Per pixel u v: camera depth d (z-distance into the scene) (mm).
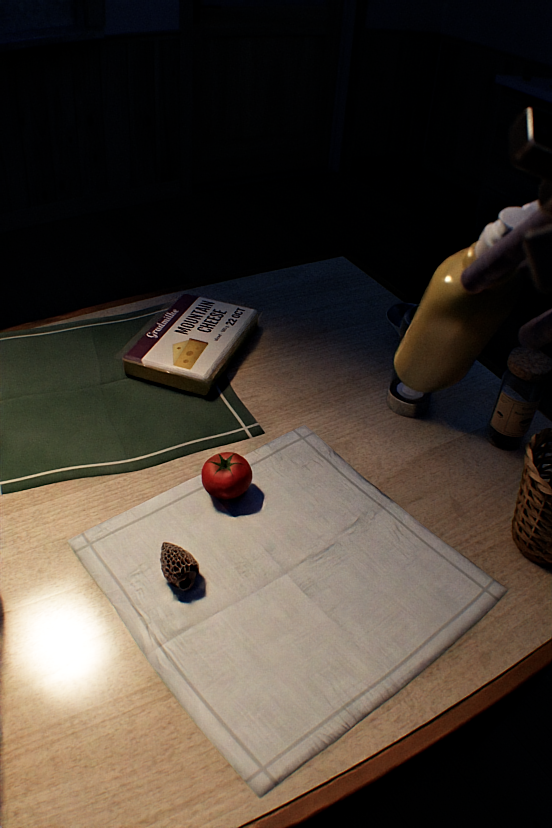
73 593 627
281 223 3141
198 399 876
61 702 534
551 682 1337
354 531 715
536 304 2694
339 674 578
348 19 3224
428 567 681
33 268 2673
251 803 478
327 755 515
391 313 985
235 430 833
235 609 628
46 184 2929
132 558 667
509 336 2467
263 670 577
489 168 2749
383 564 681
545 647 605
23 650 570
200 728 528
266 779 495
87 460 774
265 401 883
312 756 513
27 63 2513
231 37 3047
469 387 937
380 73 3475
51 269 2670
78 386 883
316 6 3134
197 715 537
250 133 3474
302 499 748
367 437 838
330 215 3263
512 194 2682
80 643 583
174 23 2747
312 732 531
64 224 3036
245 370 934
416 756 520
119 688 551
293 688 564
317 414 868
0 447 779
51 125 2758
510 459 821
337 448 819
